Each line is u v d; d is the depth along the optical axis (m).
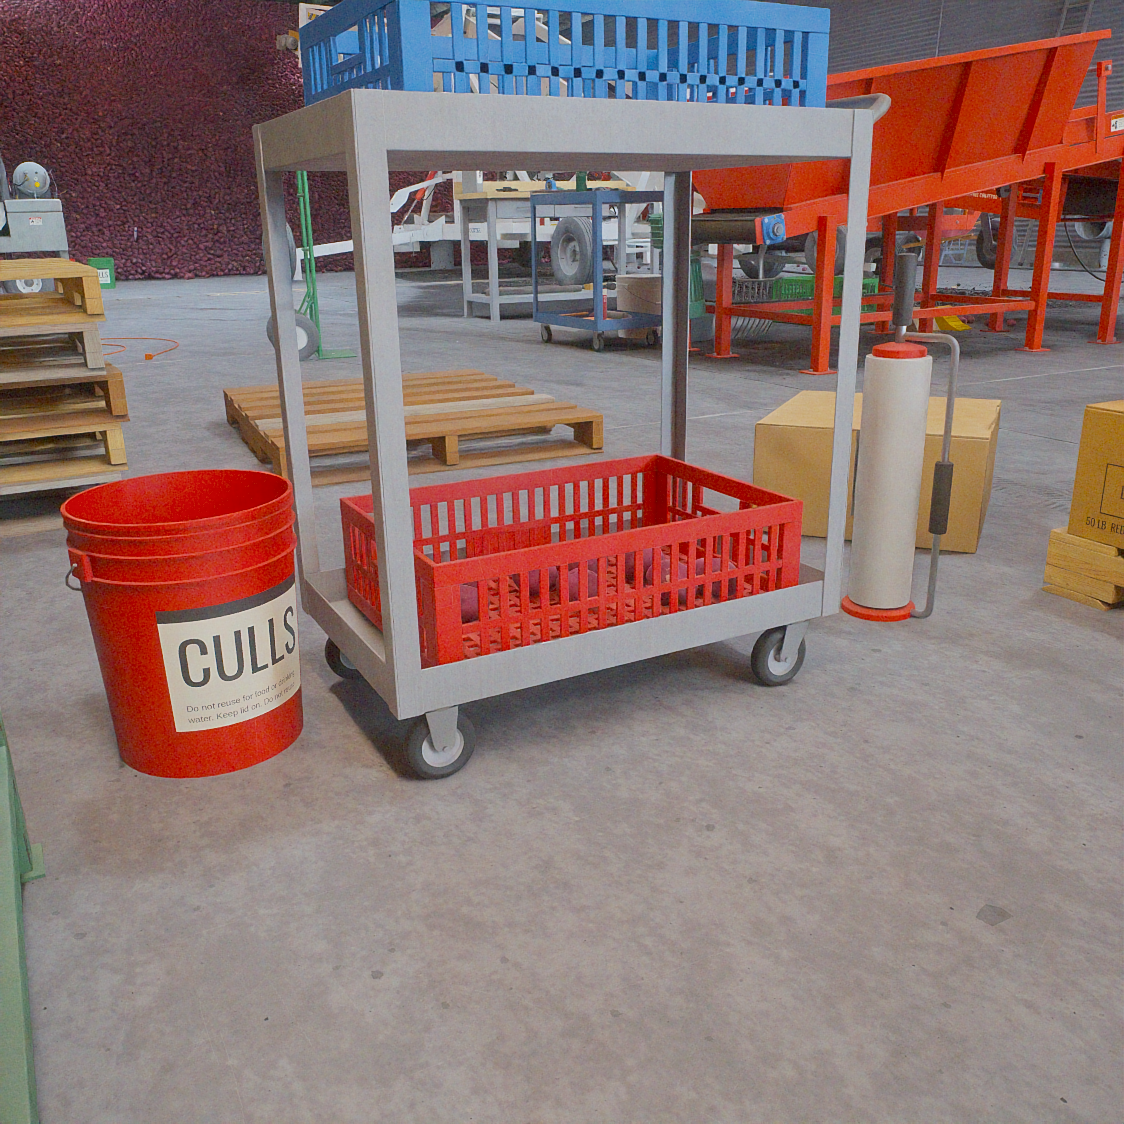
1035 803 1.321
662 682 1.687
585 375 4.963
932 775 1.392
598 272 5.598
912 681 1.672
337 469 3.099
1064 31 13.596
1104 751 1.443
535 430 3.662
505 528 1.791
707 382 4.689
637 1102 0.886
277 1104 0.890
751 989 1.014
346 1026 0.976
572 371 5.100
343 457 3.355
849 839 1.254
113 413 2.609
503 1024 0.976
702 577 1.520
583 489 2.889
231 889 1.181
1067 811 1.301
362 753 1.480
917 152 4.888
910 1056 0.928
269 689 1.440
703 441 3.471
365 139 1.095
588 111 1.208
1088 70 5.351
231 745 1.422
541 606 1.400
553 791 1.373
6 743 1.172
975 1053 0.929
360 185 1.106
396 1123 0.869
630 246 17.031
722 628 1.530
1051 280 11.094
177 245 15.604
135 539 1.289
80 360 2.878
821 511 2.396
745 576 1.719
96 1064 0.935
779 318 5.062
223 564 1.337
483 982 1.030
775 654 1.650
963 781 1.376
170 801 1.365
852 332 1.487
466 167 1.507
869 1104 0.878
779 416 2.472
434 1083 0.910
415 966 1.054
